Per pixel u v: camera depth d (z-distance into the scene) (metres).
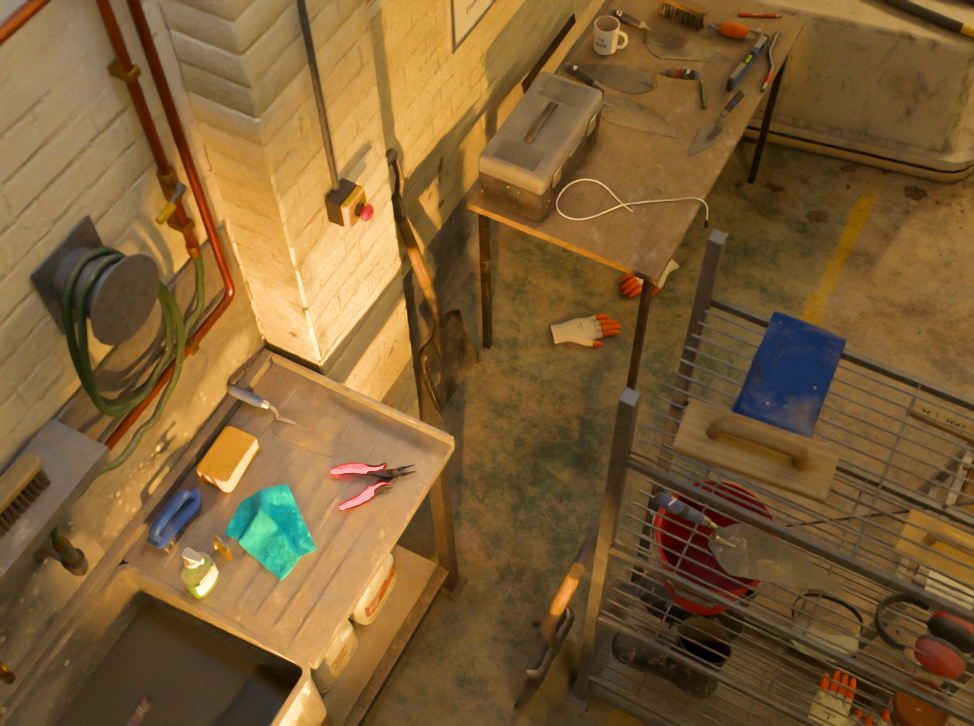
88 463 2.118
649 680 3.220
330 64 2.281
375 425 2.760
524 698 3.143
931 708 2.473
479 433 3.733
